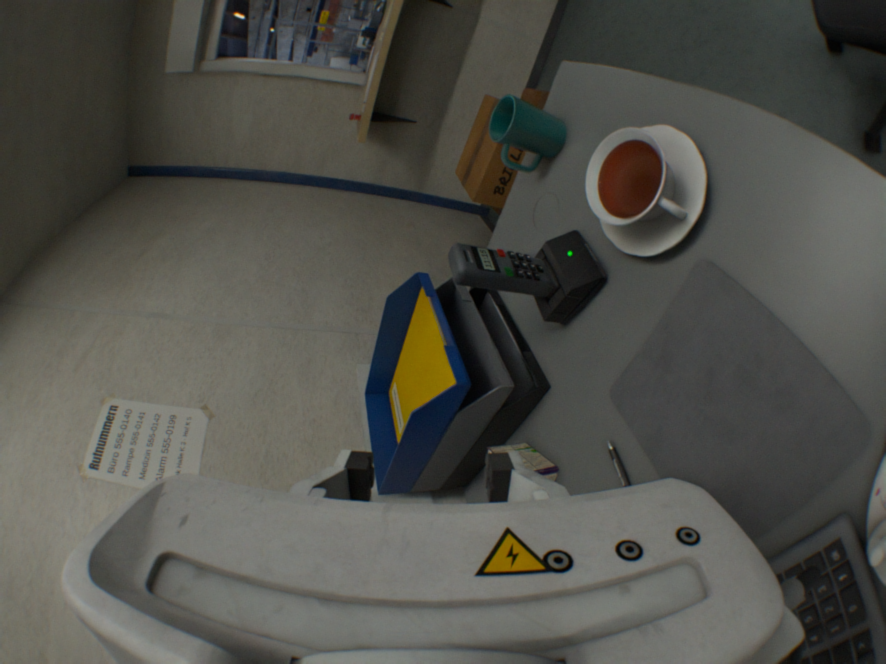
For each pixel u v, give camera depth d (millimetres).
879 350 87
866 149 250
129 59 931
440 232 1742
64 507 323
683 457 247
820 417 129
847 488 92
